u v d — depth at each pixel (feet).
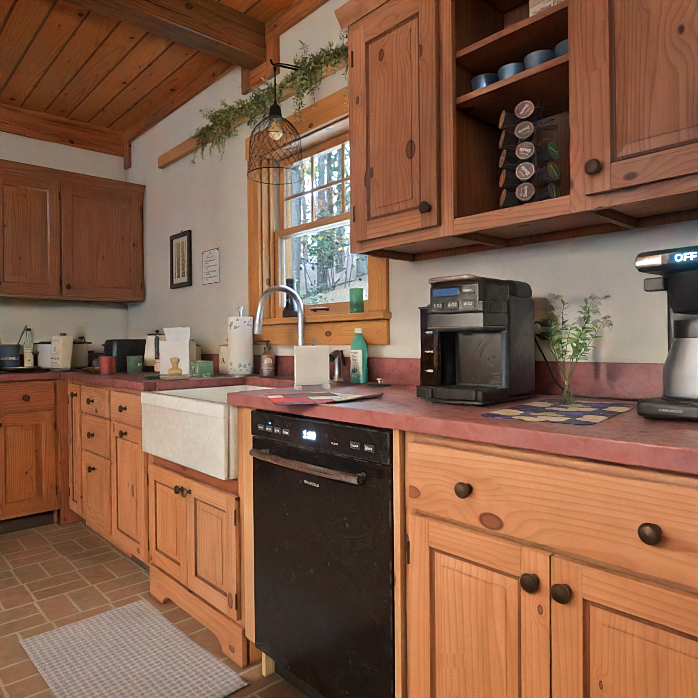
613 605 3.028
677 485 2.826
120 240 12.370
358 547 4.521
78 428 10.031
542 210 4.400
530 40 4.790
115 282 12.295
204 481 6.626
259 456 5.268
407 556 4.125
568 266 5.297
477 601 3.686
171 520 7.168
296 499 5.139
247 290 9.526
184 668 5.941
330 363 7.808
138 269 12.639
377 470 4.351
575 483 3.182
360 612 4.511
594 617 3.123
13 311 11.913
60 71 10.450
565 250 5.317
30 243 11.153
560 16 4.434
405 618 4.247
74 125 12.730
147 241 12.657
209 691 5.543
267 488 5.493
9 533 10.295
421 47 5.220
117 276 12.322
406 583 4.241
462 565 3.795
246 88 9.354
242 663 5.963
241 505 6.008
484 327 4.460
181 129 11.334
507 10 5.694
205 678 5.760
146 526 7.845
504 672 3.538
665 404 3.603
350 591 4.598
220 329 10.225
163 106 11.782
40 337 12.267
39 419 10.425
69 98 11.611
